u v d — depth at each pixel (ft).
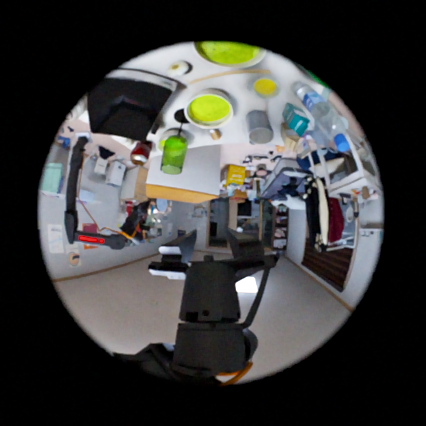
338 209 2.263
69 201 0.561
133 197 5.943
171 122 0.960
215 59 0.180
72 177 0.558
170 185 3.115
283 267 7.911
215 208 19.071
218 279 0.284
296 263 7.816
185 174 3.369
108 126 0.534
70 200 0.575
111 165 4.708
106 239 1.020
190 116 0.730
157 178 2.907
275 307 3.333
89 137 0.622
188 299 0.237
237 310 0.216
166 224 12.793
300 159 3.712
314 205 2.727
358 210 1.748
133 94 0.325
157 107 0.541
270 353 0.944
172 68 0.237
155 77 0.281
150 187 3.009
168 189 3.256
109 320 1.403
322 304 2.054
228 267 0.344
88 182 3.715
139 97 0.379
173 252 0.426
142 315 2.547
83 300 1.303
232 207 13.472
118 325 1.441
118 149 3.883
